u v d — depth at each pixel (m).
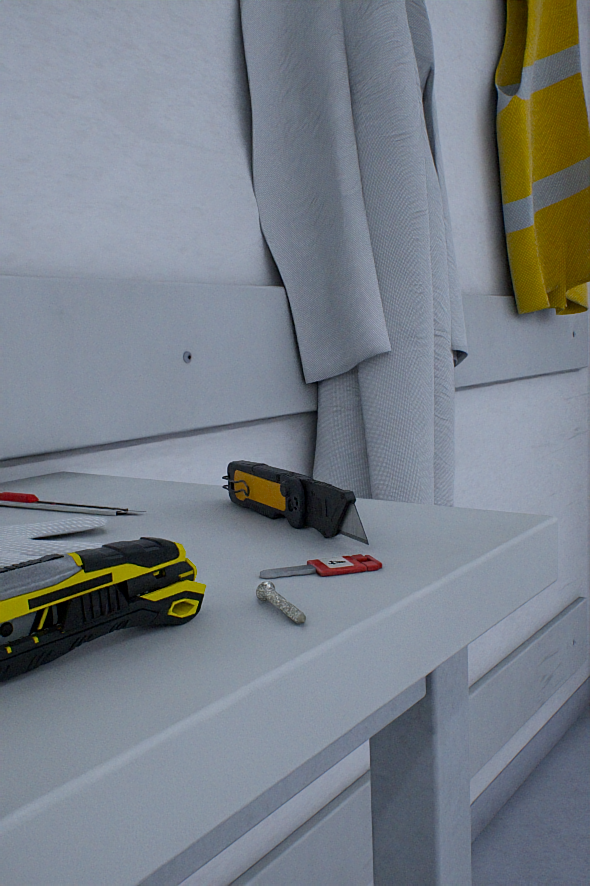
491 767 1.608
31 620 0.297
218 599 0.369
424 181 0.986
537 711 1.797
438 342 1.054
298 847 1.065
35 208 0.739
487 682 1.529
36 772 0.224
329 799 1.156
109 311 0.785
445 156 1.359
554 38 1.530
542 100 1.545
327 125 0.984
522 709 1.671
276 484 0.515
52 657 0.294
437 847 0.485
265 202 0.992
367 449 1.012
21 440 0.713
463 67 1.399
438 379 1.057
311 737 0.304
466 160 1.421
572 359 1.830
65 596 0.298
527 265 1.498
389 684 0.349
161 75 0.854
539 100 1.543
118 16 0.806
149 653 0.307
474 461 1.493
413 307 0.989
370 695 0.337
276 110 1.001
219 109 0.925
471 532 0.473
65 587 0.298
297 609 0.337
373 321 0.971
